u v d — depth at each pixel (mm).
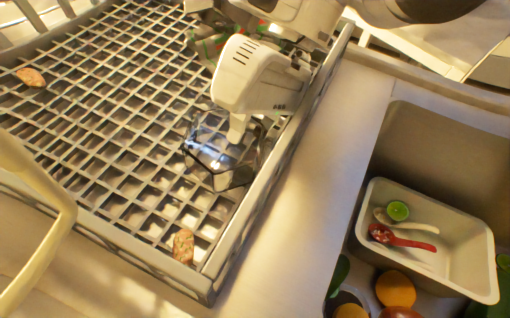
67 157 409
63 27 544
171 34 605
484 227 637
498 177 591
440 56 606
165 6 634
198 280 254
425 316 627
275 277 357
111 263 348
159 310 326
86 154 428
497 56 1738
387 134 634
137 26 584
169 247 350
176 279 255
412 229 734
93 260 348
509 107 546
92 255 351
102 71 526
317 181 439
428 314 629
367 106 539
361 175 452
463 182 637
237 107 297
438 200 710
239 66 288
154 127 467
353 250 659
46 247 110
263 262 365
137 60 551
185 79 535
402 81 589
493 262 594
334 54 452
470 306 624
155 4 642
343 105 535
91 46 543
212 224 386
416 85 586
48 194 98
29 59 517
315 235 391
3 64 491
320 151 471
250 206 297
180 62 559
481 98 553
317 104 493
